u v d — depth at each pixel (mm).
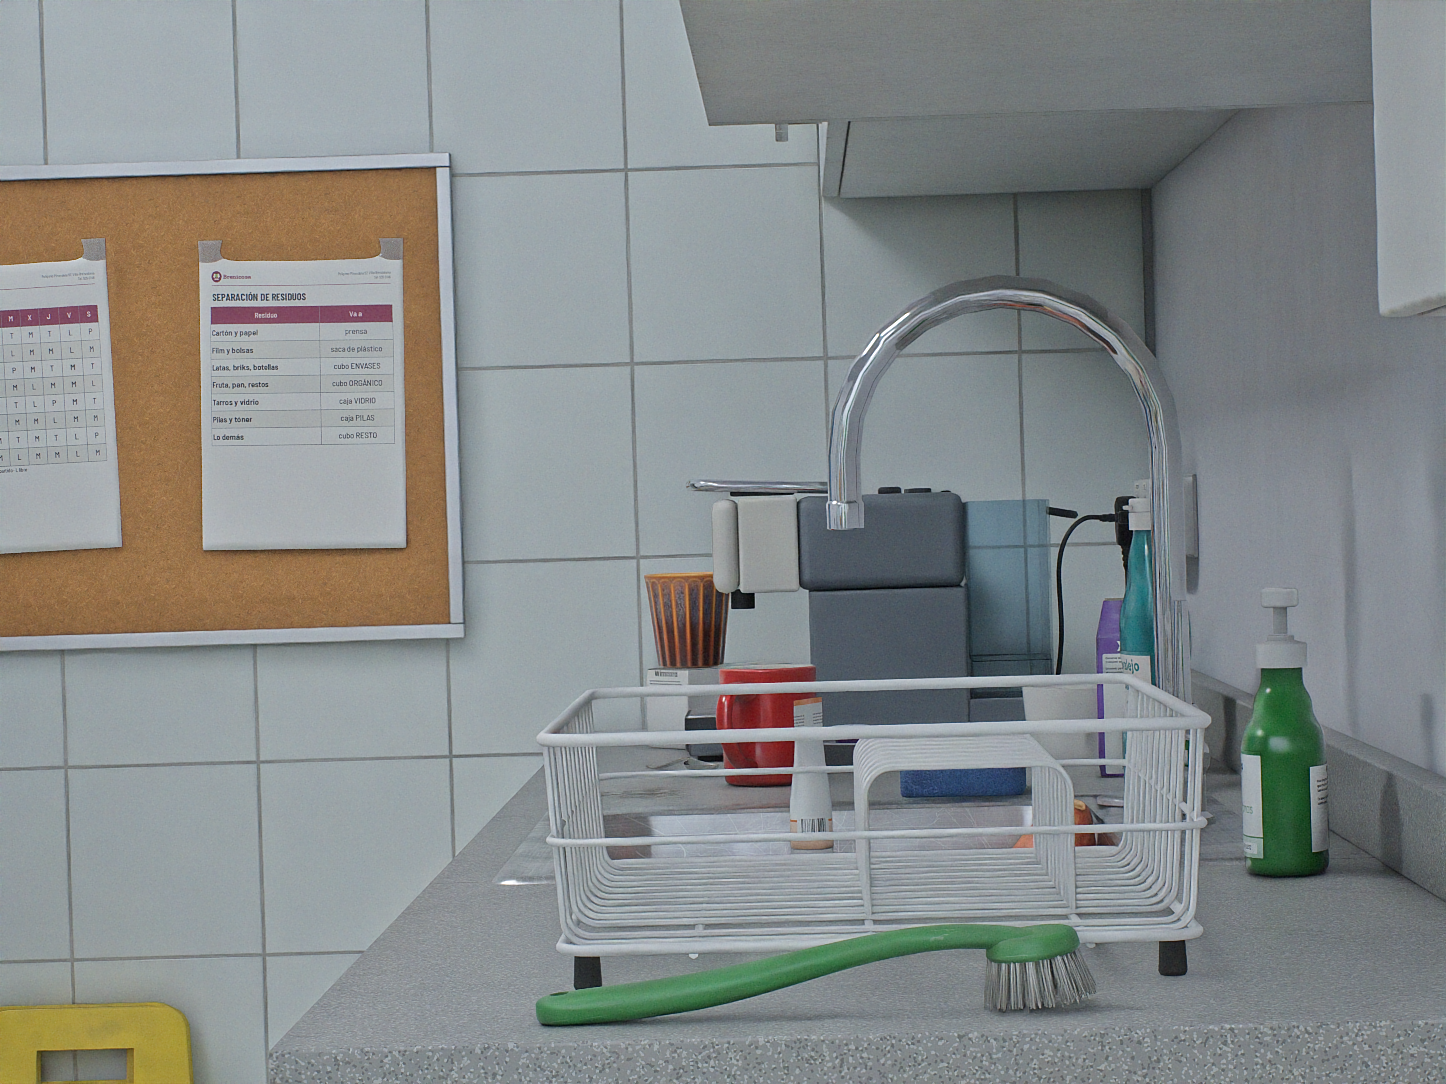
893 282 3652
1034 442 3651
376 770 3671
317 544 3651
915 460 3654
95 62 3668
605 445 3661
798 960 1584
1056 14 1694
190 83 3666
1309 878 2089
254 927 3676
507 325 3662
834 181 3468
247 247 3654
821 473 3656
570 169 3658
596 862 1960
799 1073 1536
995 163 3308
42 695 3677
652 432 3660
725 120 2120
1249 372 2908
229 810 3675
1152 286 3654
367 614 3656
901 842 2640
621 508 3662
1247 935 1833
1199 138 3131
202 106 3666
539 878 2189
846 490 2419
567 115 3658
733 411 3658
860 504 2422
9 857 3680
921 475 3654
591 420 3661
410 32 3660
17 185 3658
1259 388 2849
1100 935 1666
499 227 3661
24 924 3681
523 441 3663
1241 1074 1532
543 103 3658
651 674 3366
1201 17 1721
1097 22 1728
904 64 1872
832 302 3654
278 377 3653
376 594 3655
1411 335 2143
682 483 3660
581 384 3661
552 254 3660
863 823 1772
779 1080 1536
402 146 3662
